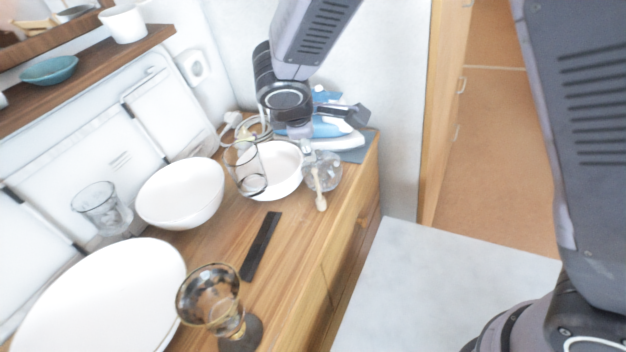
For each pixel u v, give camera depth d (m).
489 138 2.015
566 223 0.213
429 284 0.660
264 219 0.702
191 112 0.822
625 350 0.231
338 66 0.816
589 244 0.210
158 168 0.751
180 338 0.549
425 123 0.824
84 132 0.618
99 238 0.644
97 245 0.642
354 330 0.618
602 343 0.239
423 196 0.993
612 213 0.192
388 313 0.631
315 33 0.274
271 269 0.617
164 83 0.758
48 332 0.533
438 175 1.393
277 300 0.571
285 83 0.333
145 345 0.530
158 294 0.589
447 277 0.664
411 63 0.734
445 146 1.486
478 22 3.204
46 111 0.496
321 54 0.302
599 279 0.223
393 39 0.715
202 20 0.880
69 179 0.604
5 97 0.516
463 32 1.288
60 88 0.512
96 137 0.640
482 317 0.601
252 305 0.571
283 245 0.651
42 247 0.574
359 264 0.942
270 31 0.316
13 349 0.489
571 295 0.262
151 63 0.730
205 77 0.860
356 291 0.672
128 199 0.695
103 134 0.650
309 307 0.635
